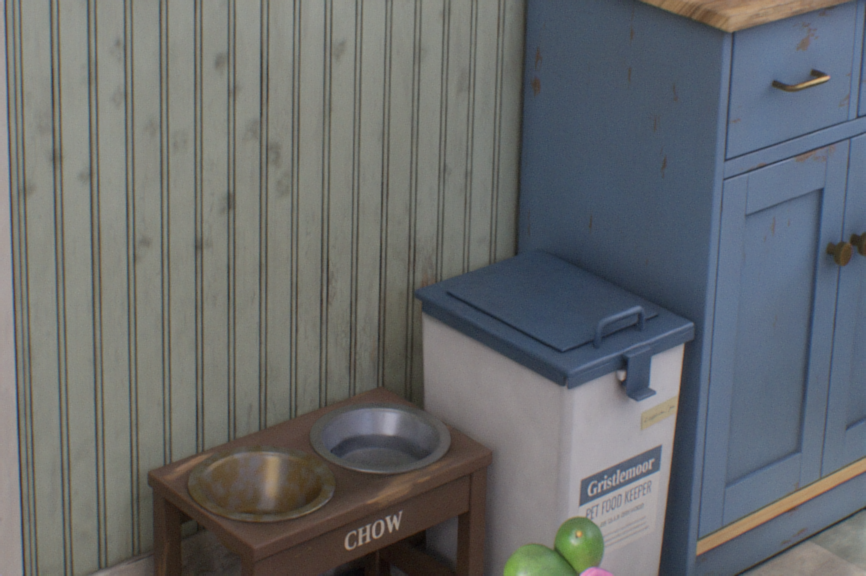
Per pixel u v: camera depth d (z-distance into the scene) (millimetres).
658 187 3139
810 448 3379
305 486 2993
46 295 2826
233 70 2953
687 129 3074
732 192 3086
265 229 3056
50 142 2772
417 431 3132
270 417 3148
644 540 3161
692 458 3182
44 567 2932
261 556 2796
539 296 3140
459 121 3265
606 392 3005
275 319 3109
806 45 3119
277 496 3018
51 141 2773
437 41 3193
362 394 3196
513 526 3100
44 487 2899
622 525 3114
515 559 2305
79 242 2842
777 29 3064
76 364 2886
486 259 3377
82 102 2791
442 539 3239
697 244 3098
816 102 3169
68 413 2897
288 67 3012
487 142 3316
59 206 2806
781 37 3075
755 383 3250
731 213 3096
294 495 3006
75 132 2795
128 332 2938
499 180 3354
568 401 2960
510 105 3330
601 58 3182
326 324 3183
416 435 3133
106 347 2914
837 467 3445
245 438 3056
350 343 3226
